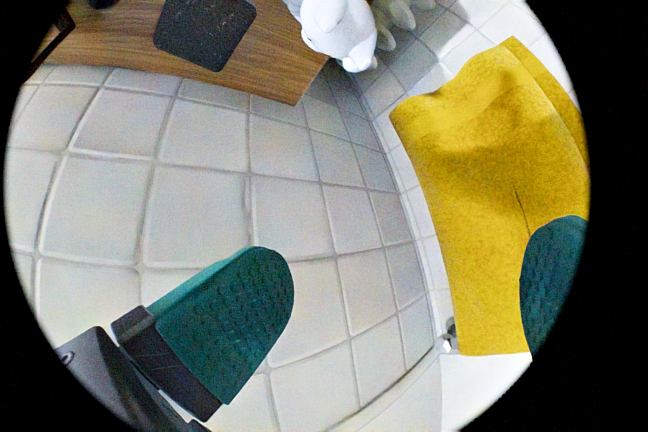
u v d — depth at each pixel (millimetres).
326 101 406
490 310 147
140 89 196
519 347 101
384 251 286
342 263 236
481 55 172
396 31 406
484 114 190
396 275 277
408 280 287
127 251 129
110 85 174
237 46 194
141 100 191
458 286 199
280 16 169
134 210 146
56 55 108
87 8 89
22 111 90
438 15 295
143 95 195
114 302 106
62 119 126
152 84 208
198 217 176
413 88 375
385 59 444
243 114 265
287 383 139
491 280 155
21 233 71
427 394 193
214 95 254
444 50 300
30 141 96
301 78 251
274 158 258
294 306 182
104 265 113
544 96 113
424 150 251
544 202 120
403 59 394
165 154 184
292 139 292
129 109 179
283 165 260
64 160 119
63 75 135
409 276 292
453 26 270
